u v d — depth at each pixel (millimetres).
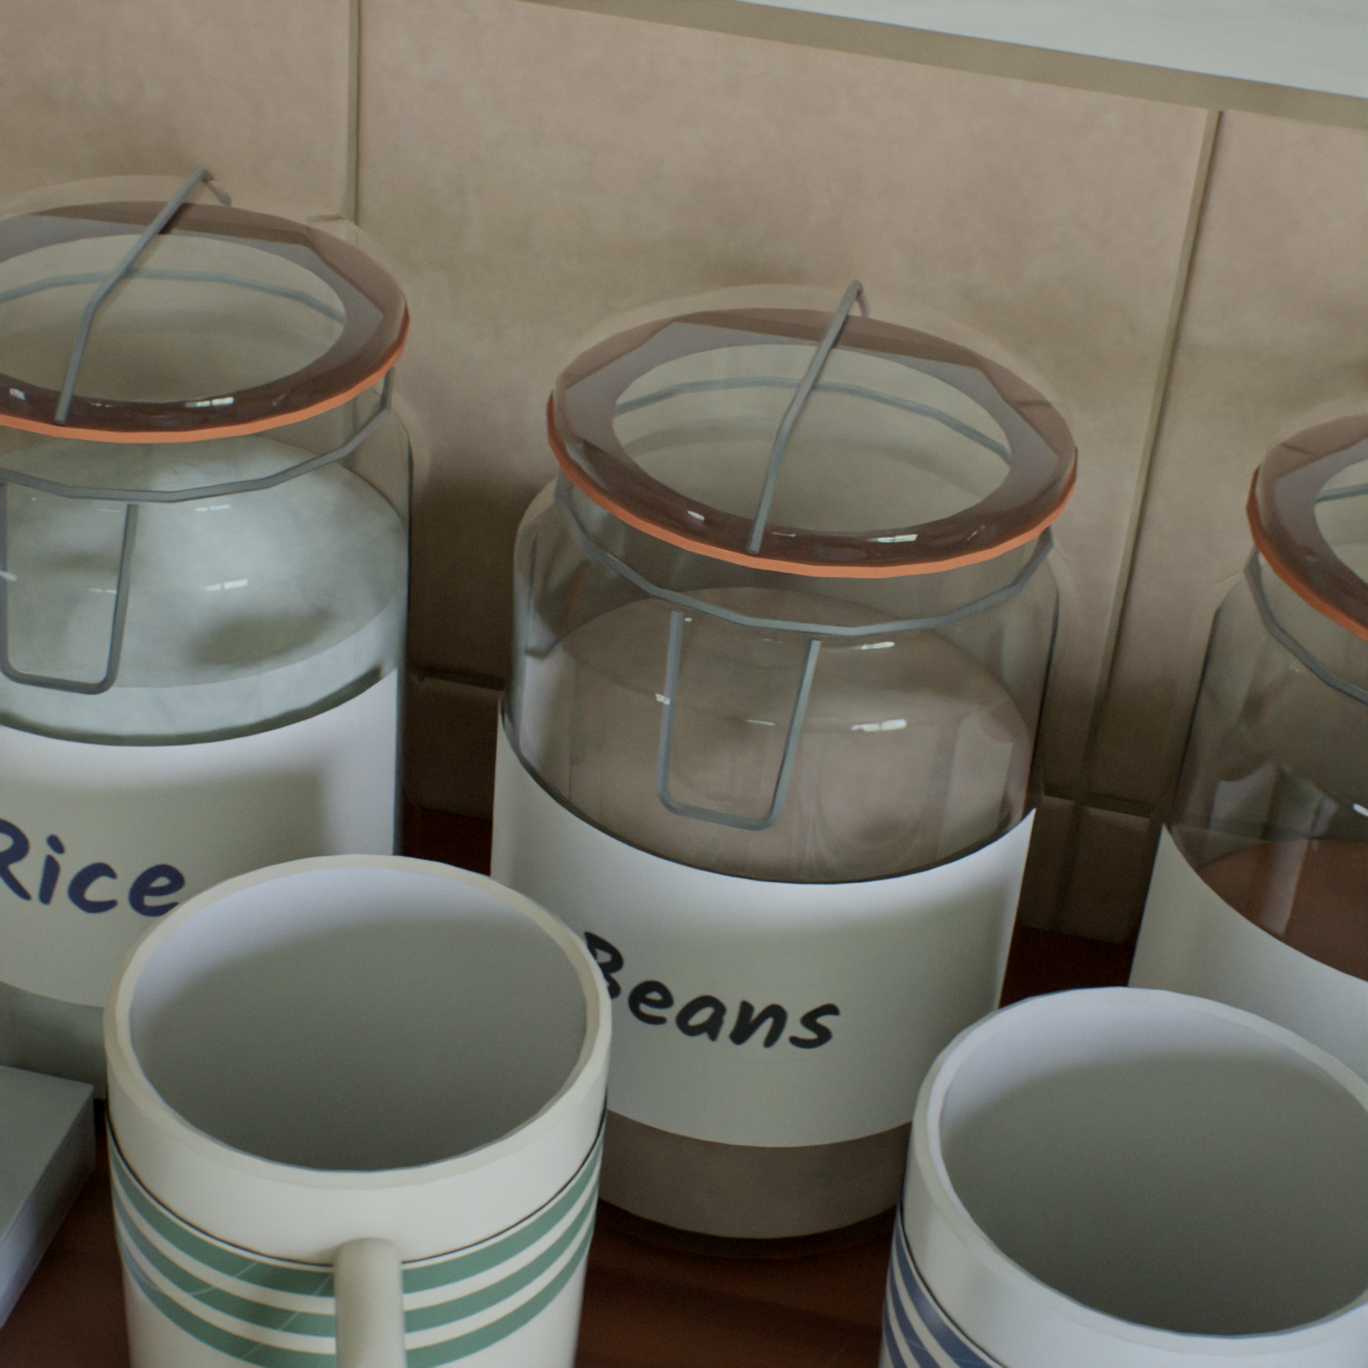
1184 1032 456
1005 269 542
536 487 592
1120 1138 470
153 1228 423
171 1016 456
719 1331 509
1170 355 546
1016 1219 476
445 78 546
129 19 553
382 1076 492
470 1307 424
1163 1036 457
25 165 576
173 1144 408
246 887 459
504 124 548
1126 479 561
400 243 567
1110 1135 470
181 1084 466
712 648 513
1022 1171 470
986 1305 403
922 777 493
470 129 550
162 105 562
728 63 532
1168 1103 465
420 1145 499
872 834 490
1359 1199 441
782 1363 504
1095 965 611
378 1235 408
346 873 467
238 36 550
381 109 552
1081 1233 482
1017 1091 457
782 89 532
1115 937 623
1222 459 554
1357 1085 440
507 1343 436
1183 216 529
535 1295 435
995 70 522
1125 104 520
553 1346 452
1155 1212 477
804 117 534
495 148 552
